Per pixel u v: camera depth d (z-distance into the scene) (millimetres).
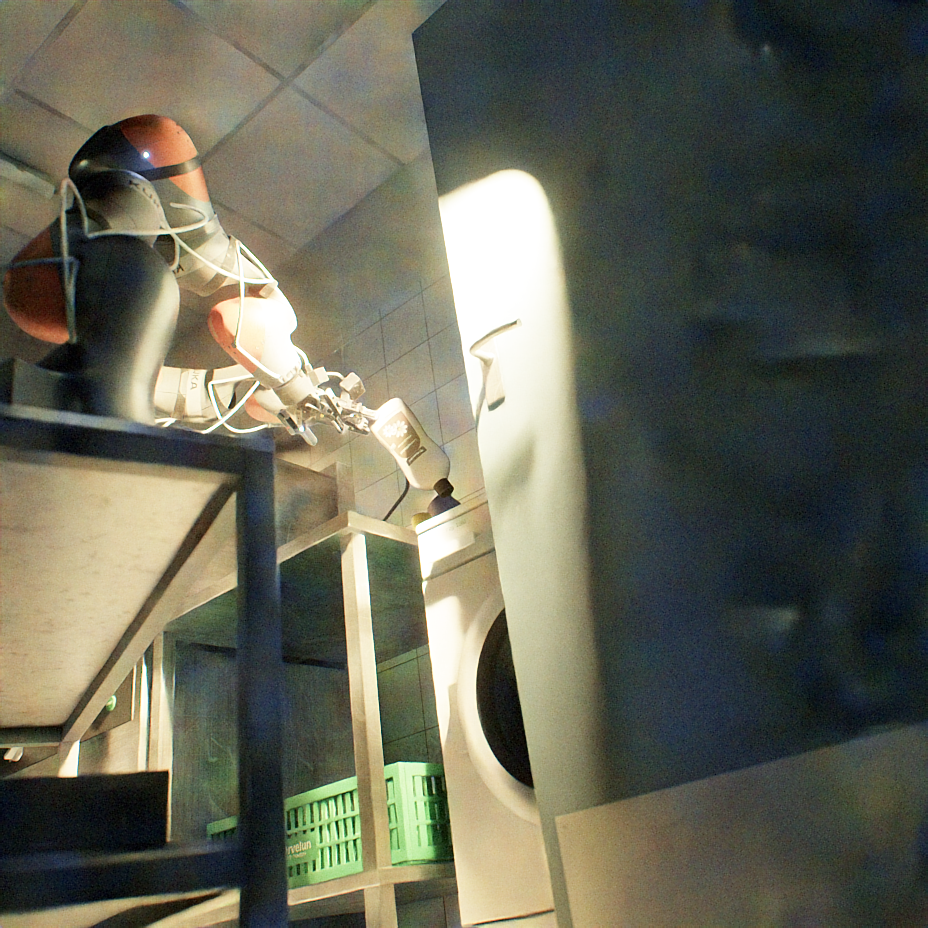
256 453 1096
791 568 1164
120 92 2862
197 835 1994
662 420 1369
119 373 1209
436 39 2125
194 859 839
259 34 2760
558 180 1689
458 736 1574
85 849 956
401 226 3208
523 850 1455
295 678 2396
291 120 3058
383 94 3024
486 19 2009
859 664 1073
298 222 3482
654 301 1448
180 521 1238
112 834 976
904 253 1189
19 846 928
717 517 1257
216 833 1924
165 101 2916
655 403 1387
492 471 1578
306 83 2939
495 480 1567
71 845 952
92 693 1770
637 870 1182
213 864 845
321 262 3474
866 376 1173
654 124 1565
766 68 1436
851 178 1275
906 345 1150
